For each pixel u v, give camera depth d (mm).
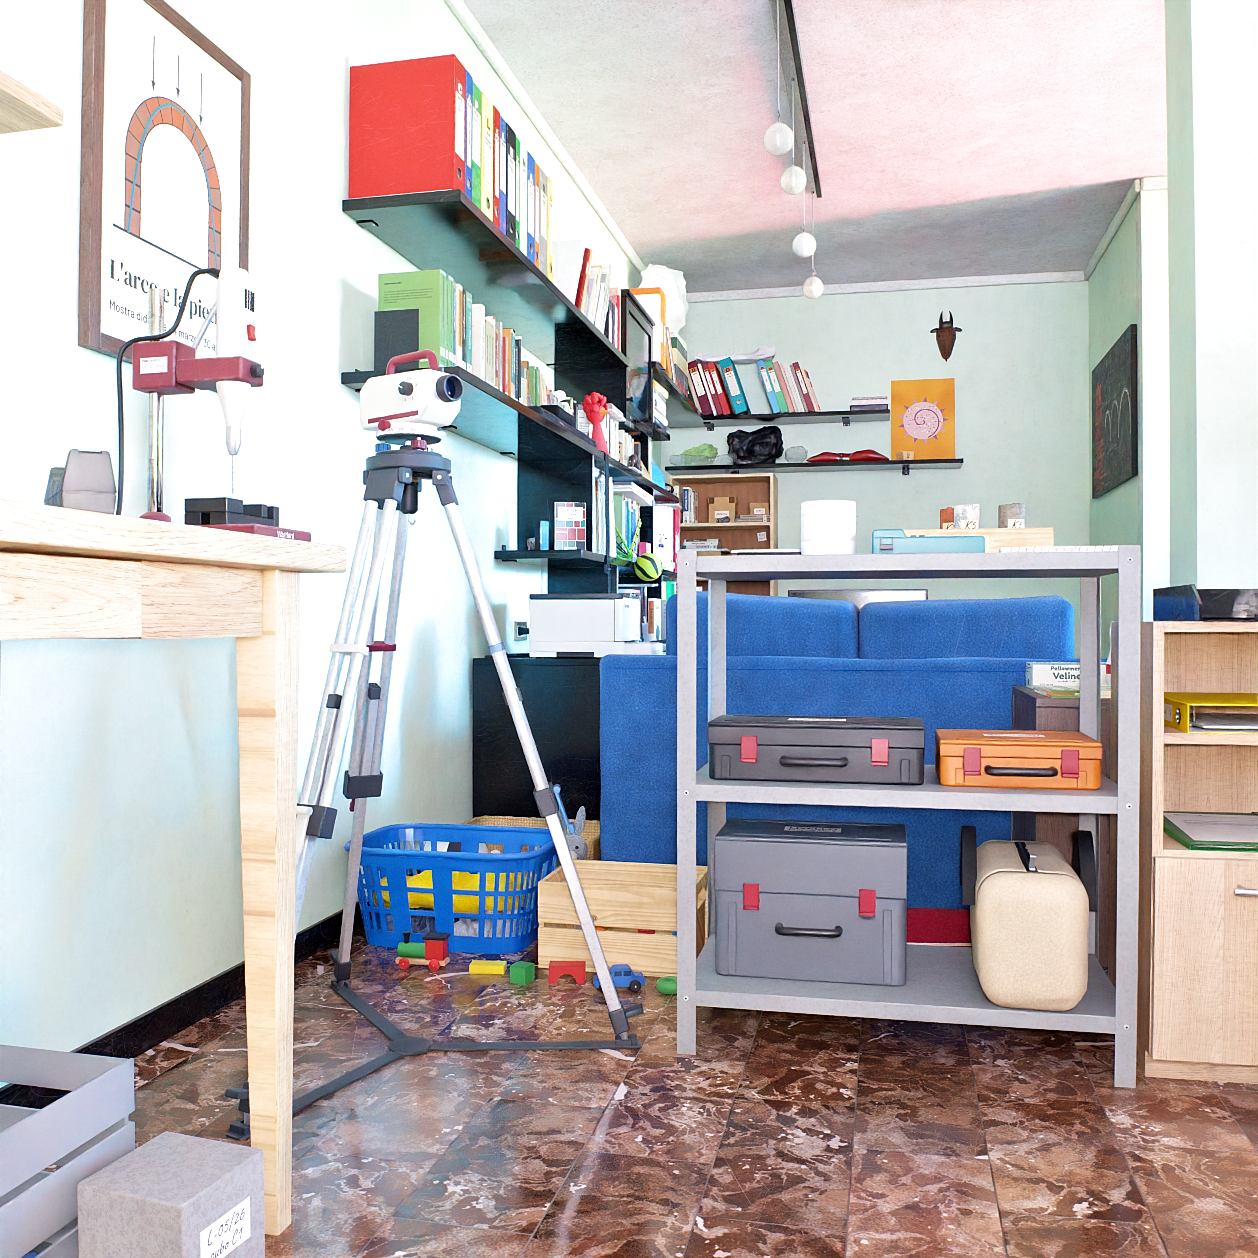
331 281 2824
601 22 3766
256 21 2471
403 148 2853
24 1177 1250
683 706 2097
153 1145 1391
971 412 6575
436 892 2738
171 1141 1403
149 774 2125
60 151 1880
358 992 2445
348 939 2420
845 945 2128
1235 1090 1911
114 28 1980
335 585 2852
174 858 2199
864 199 5365
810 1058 2076
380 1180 1613
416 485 2114
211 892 2321
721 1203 1551
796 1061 2062
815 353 6768
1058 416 6471
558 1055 2091
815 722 2136
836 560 2040
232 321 1442
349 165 2885
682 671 2097
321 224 2771
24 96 1500
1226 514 2996
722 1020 2278
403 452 2056
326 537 2805
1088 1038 2165
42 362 1846
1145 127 4540
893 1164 1662
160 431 1483
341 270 2875
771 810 2996
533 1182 1610
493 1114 1837
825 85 4213
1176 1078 1965
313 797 1892
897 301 6663
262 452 2514
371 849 2753
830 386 6749
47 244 1854
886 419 6623
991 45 3902
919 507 6640
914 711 2915
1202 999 1905
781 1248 1437
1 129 1582
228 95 2334
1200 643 2266
